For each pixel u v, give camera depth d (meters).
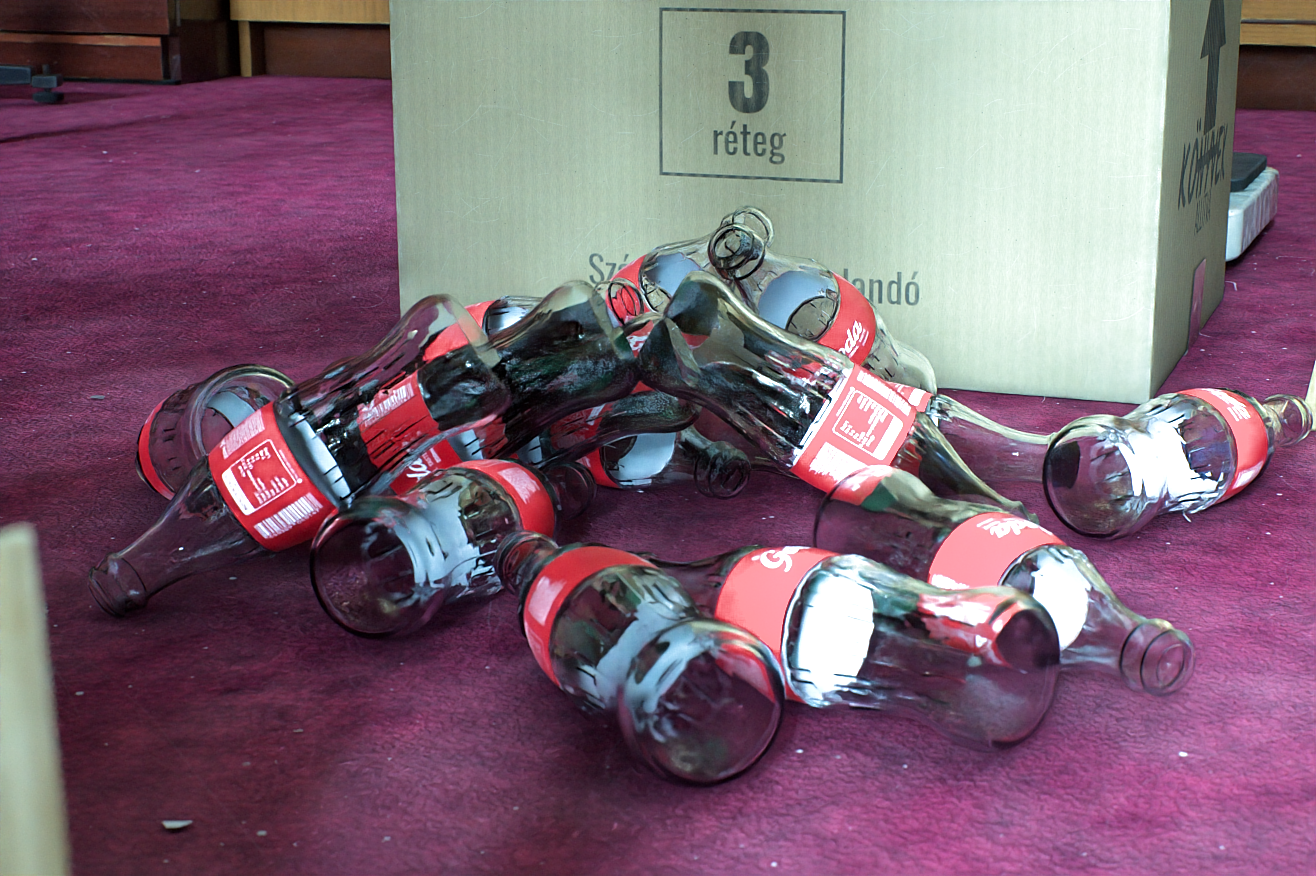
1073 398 1.152
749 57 1.166
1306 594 0.842
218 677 0.761
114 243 1.656
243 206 1.836
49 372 1.228
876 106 1.149
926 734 0.707
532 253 1.243
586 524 0.937
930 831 0.636
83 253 1.613
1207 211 1.274
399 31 1.242
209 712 0.729
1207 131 1.236
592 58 1.200
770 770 0.680
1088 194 1.121
